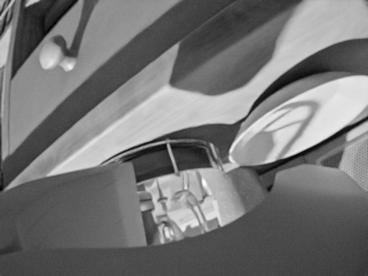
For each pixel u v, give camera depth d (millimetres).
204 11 156
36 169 195
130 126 161
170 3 173
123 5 201
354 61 173
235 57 134
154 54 170
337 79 139
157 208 243
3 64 454
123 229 101
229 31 127
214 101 166
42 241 63
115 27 200
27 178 201
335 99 207
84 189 84
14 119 269
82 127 171
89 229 85
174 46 143
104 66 196
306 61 156
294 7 113
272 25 121
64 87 221
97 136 162
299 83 154
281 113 201
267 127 218
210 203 436
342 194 55
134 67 177
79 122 174
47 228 66
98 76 197
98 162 189
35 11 390
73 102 208
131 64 180
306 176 74
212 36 131
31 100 253
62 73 228
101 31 209
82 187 83
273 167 363
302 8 115
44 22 413
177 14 167
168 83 140
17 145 252
